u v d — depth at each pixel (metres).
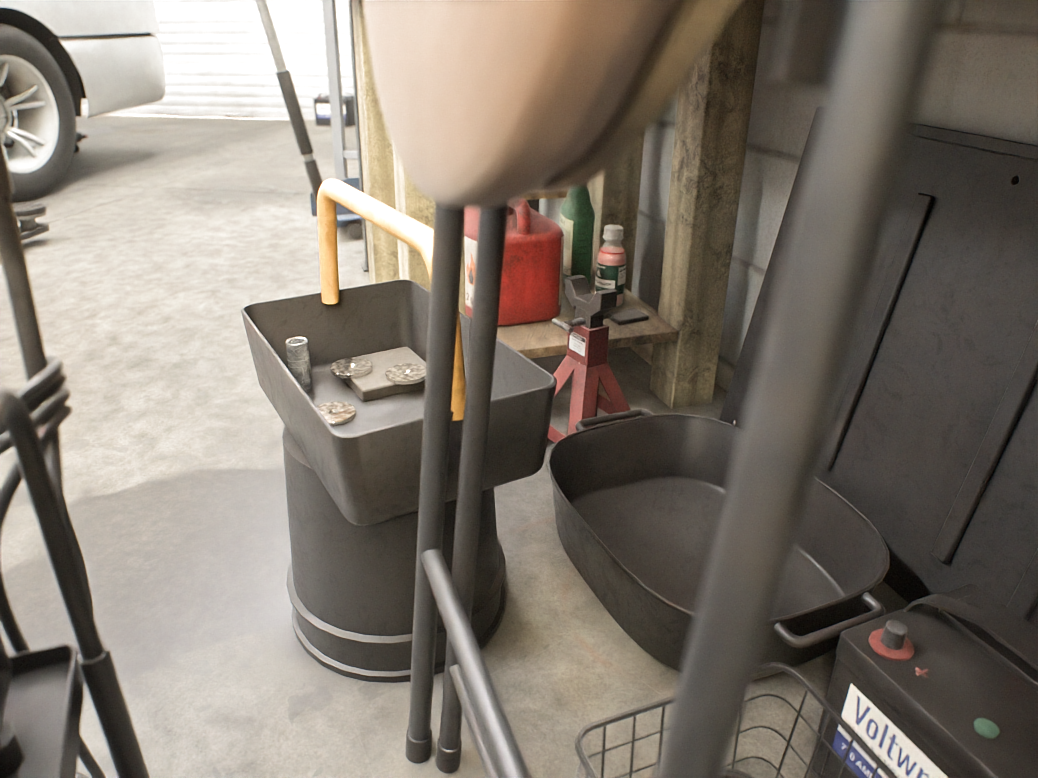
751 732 0.781
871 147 0.168
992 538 0.855
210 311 1.869
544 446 0.740
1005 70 0.848
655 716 0.800
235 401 1.438
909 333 0.975
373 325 0.980
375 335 0.986
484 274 0.526
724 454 1.165
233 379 1.524
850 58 0.165
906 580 0.962
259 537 1.066
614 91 0.214
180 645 0.878
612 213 1.621
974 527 0.877
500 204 0.287
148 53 3.560
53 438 0.465
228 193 3.102
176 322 1.801
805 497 0.210
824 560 1.006
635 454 1.181
